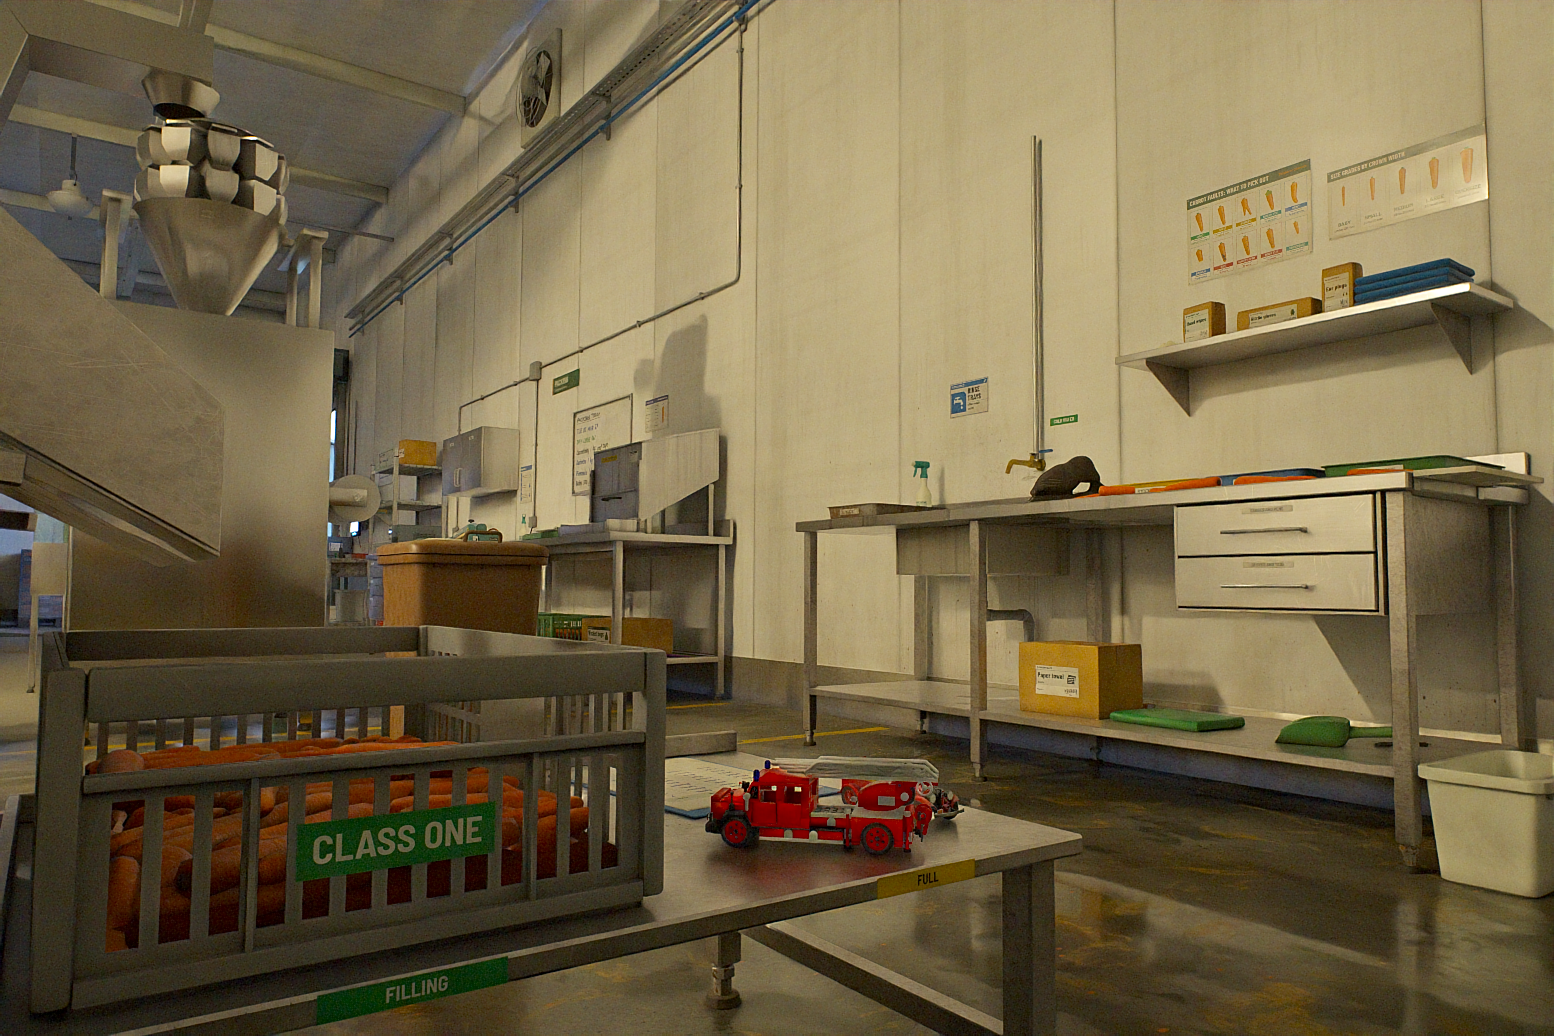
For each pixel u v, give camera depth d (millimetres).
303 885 665
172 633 1113
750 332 5666
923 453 4495
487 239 9280
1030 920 1022
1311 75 3153
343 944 654
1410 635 2253
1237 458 3299
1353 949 1745
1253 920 1896
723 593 5656
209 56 4320
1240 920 1895
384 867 679
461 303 9812
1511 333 2689
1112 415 3697
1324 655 3049
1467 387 2768
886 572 4662
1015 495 4055
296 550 4300
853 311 4935
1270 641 3185
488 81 9437
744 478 5655
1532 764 2371
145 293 16605
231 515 4165
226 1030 592
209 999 611
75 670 580
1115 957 1698
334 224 13492
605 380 7149
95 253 14740
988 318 4212
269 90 9861
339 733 1208
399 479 11328
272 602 4238
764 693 5408
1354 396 3009
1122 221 3696
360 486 4509
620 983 1571
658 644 5702
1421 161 2884
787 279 5397
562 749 749
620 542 5303
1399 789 2249
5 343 583
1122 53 3726
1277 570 2474
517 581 2934
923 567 3702
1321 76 3128
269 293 16549
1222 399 3350
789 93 5453
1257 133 3289
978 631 3287
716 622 5643
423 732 1257
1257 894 2060
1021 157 4102
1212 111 3422
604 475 5845
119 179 12048
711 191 6074
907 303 4621
